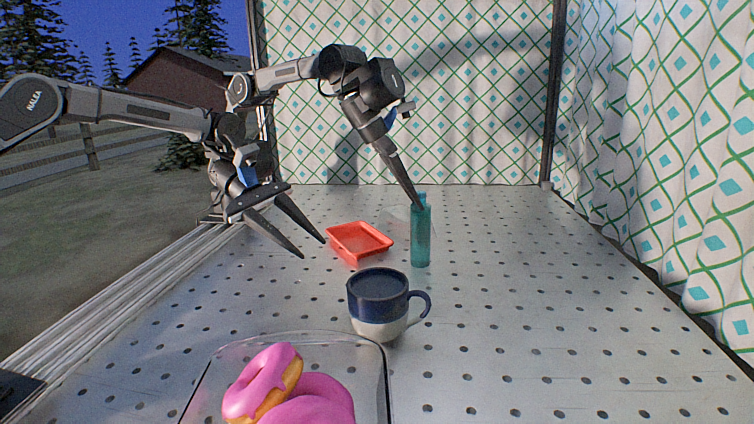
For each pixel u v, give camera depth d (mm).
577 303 555
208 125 532
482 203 1052
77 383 411
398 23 1106
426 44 1122
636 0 634
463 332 505
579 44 929
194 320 548
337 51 550
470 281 638
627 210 723
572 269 659
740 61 410
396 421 368
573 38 982
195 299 607
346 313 560
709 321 477
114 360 456
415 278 656
